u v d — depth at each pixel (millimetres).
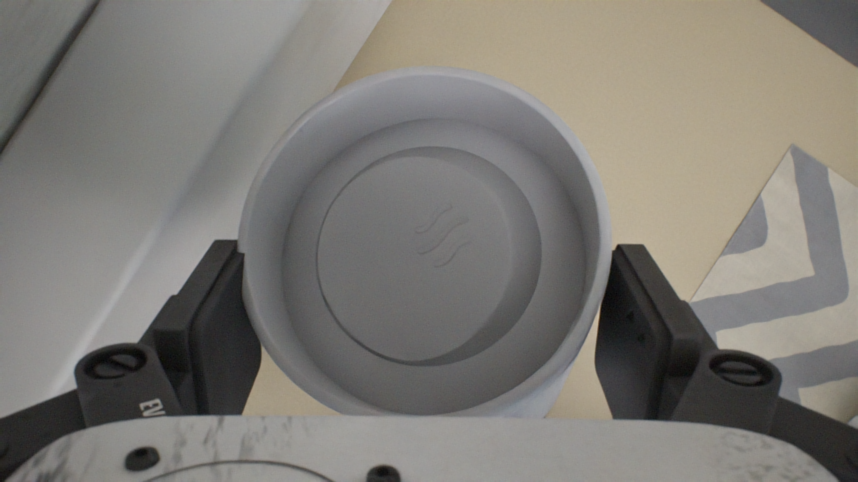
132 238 198
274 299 158
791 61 454
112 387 107
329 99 155
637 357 130
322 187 168
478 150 164
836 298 458
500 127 168
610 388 149
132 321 228
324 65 263
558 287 155
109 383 108
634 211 452
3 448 102
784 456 84
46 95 196
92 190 197
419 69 155
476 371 151
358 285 156
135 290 210
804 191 455
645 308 128
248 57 198
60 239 197
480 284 149
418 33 444
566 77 448
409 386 153
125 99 197
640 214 452
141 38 197
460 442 84
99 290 198
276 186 159
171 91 198
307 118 155
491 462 80
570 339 136
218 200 237
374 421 89
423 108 168
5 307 197
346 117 163
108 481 78
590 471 79
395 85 158
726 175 454
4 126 196
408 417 90
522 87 447
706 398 106
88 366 114
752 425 100
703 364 114
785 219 455
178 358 120
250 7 198
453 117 171
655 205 452
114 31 197
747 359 117
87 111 197
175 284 252
